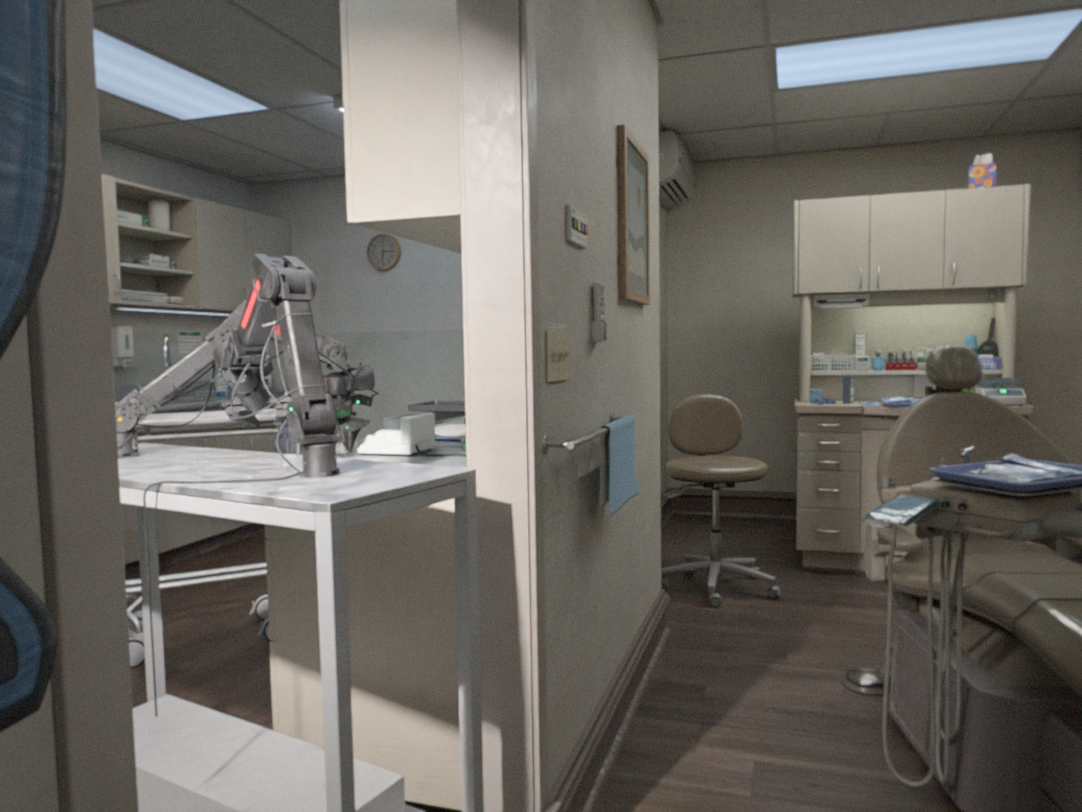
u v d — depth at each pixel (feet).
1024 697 6.018
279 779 5.073
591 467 6.845
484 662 5.381
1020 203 12.322
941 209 12.664
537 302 5.224
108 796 1.963
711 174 17.391
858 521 12.855
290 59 11.026
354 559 6.012
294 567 6.184
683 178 15.590
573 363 6.261
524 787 5.362
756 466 11.808
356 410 18.549
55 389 1.815
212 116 13.543
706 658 9.616
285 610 6.241
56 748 1.867
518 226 5.067
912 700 7.418
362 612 6.027
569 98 6.098
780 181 16.966
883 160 16.323
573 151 6.219
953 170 15.947
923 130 15.228
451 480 4.679
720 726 7.882
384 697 6.026
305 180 18.489
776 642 10.099
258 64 11.196
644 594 9.353
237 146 15.559
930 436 8.677
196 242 15.819
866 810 6.416
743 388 17.537
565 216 6.014
